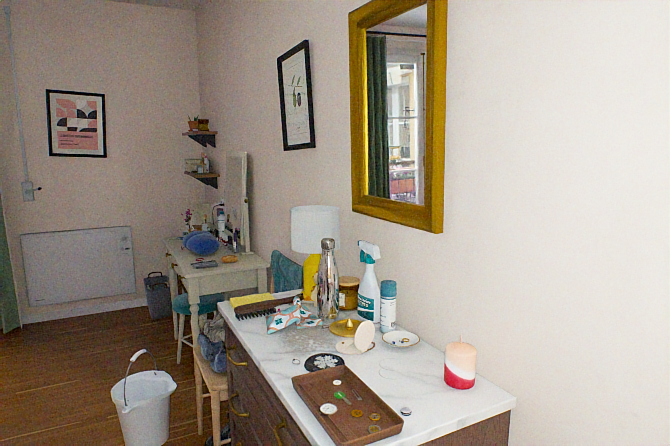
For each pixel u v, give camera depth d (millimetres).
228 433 2062
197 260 2477
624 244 738
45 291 3434
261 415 1217
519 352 956
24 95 3251
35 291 3403
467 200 1058
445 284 1155
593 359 805
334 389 985
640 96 696
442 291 1168
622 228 739
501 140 952
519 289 943
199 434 2143
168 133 3749
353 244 1582
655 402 713
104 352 3000
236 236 2636
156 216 3810
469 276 1074
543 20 837
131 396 2150
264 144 2368
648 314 713
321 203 1792
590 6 754
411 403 937
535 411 930
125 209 3689
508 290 970
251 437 1342
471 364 978
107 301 3736
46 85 3303
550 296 876
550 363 888
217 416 1749
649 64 680
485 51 970
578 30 777
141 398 2182
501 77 937
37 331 3337
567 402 860
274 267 2143
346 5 1484
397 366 1094
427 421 875
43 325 3449
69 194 3485
